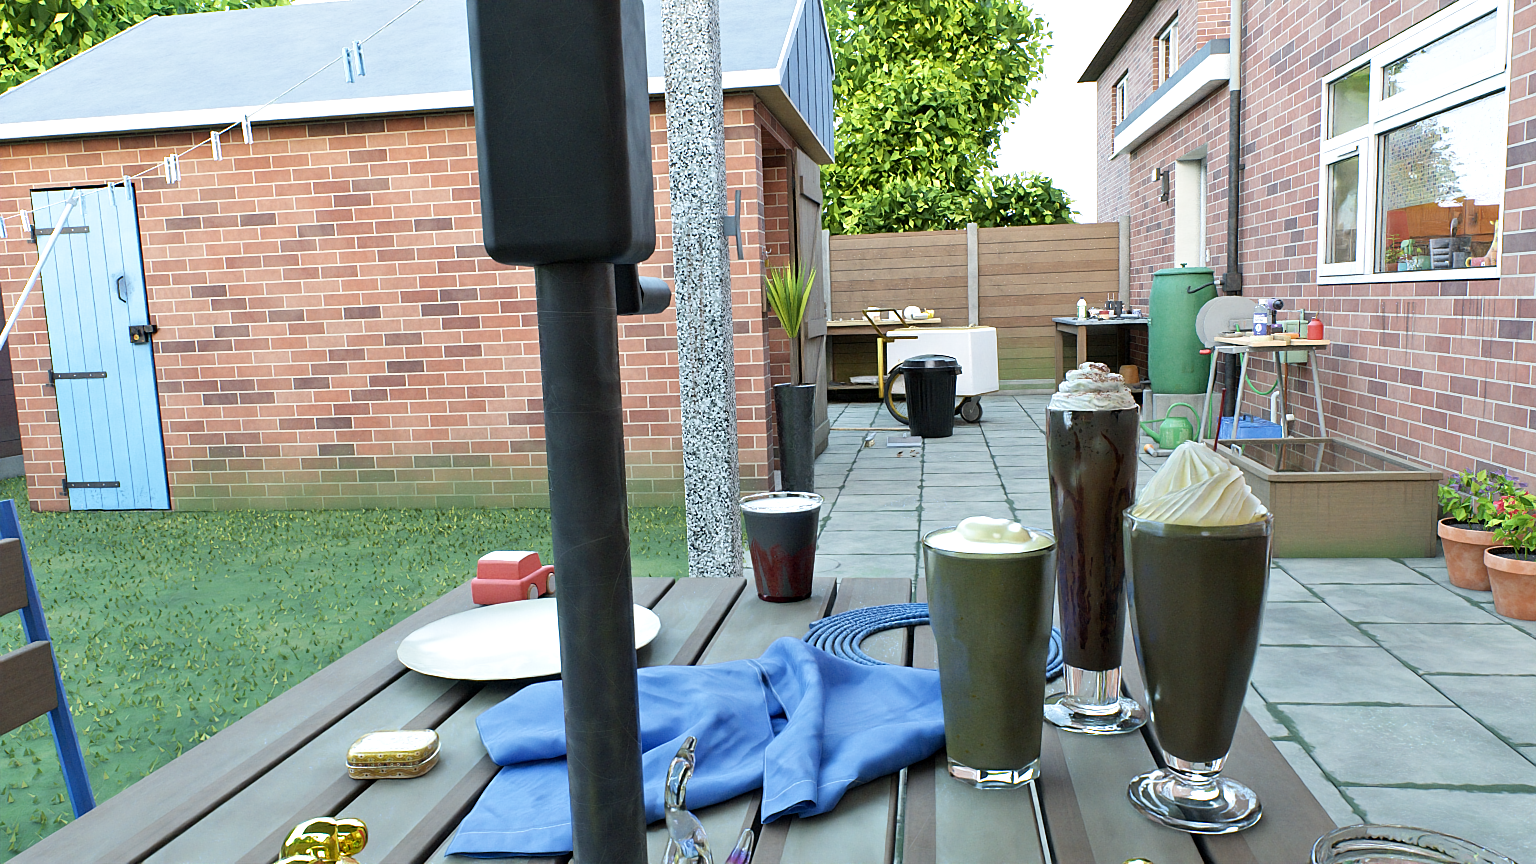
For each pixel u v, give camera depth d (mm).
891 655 940
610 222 459
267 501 5907
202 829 664
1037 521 4858
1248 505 601
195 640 3524
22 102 6028
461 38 6124
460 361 5631
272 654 3343
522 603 1086
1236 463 4417
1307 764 2296
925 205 11332
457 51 5917
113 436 5990
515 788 699
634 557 4467
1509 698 2614
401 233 5584
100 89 6072
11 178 5872
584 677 501
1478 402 3897
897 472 6385
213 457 5920
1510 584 3199
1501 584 3227
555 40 451
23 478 7501
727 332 2141
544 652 976
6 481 7485
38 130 5635
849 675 848
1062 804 654
